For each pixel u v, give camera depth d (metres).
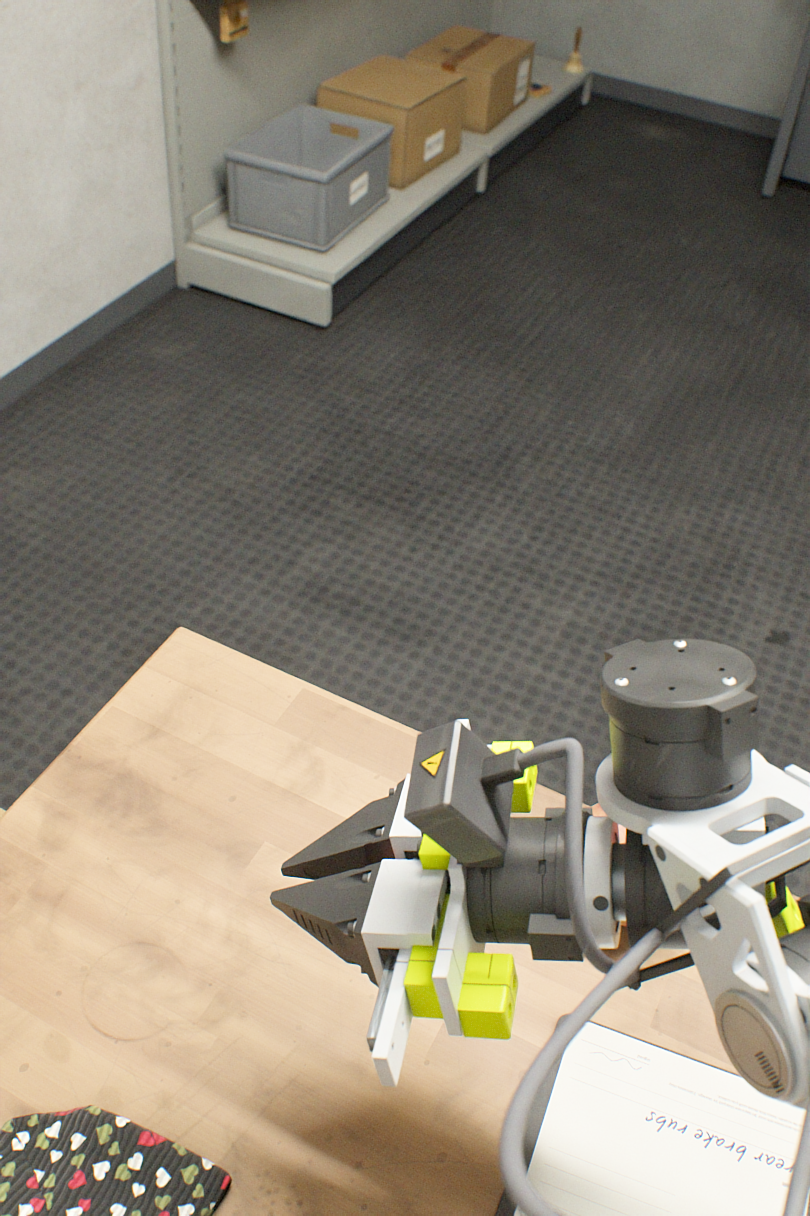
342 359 2.761
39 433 2.475
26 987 0.628
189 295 2.947
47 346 2.592
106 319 2.758
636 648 0.461
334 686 1.991
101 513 2.291
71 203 2.476
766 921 0.368
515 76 3.532
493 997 0.449
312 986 0.641
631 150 3.871
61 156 2.386
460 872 0.467
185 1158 0.557
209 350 2.757
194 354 2.740
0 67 2.127
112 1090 0.589
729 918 0.380
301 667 2.019
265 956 0.652
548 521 2.356
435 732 0.448
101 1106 0.583
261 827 0.717
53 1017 0.617
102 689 1.953
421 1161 0.573
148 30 2.476
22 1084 0.588
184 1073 0.599
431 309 2.965
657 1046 0.622
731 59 3.955
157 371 2.678
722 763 0.423
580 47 4.189
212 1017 0.623
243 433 2.516
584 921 0.410
